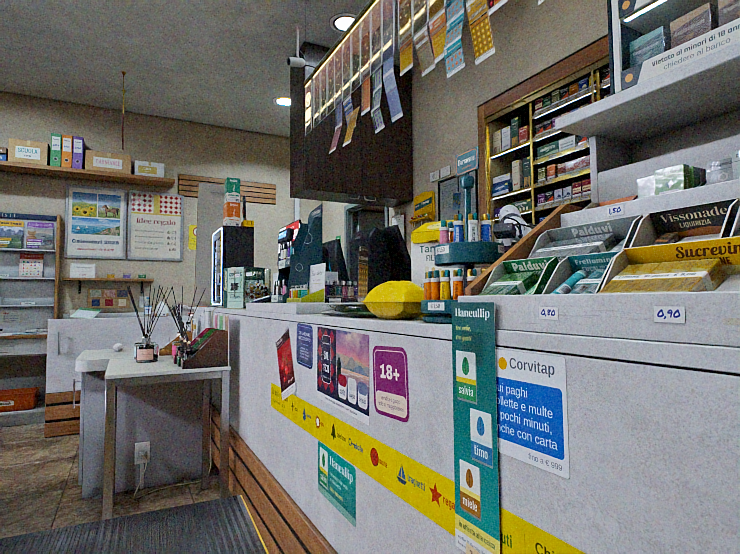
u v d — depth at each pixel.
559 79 2.666
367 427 1.021
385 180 3.924
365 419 1.029
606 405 0.515
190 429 2.786
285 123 5.348
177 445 2.748
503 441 0.653
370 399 1.011
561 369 0.569
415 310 0.988
